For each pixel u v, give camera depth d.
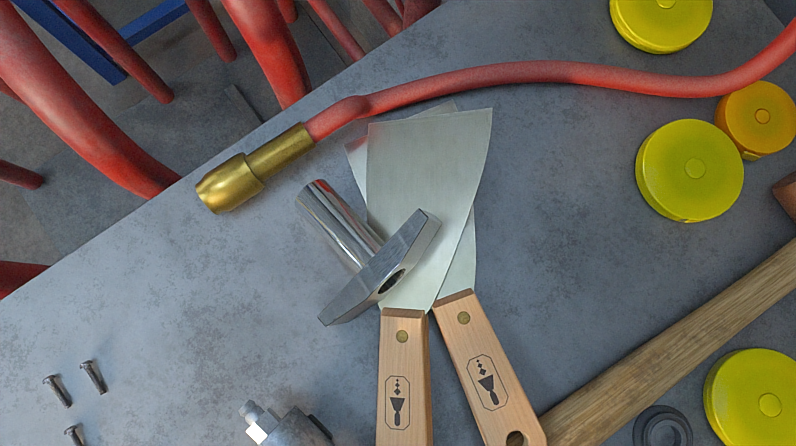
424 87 0.333
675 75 0.344
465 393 0.302
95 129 0.443
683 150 0.336
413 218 0.285
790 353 0.335
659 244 0.341
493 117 0.348
